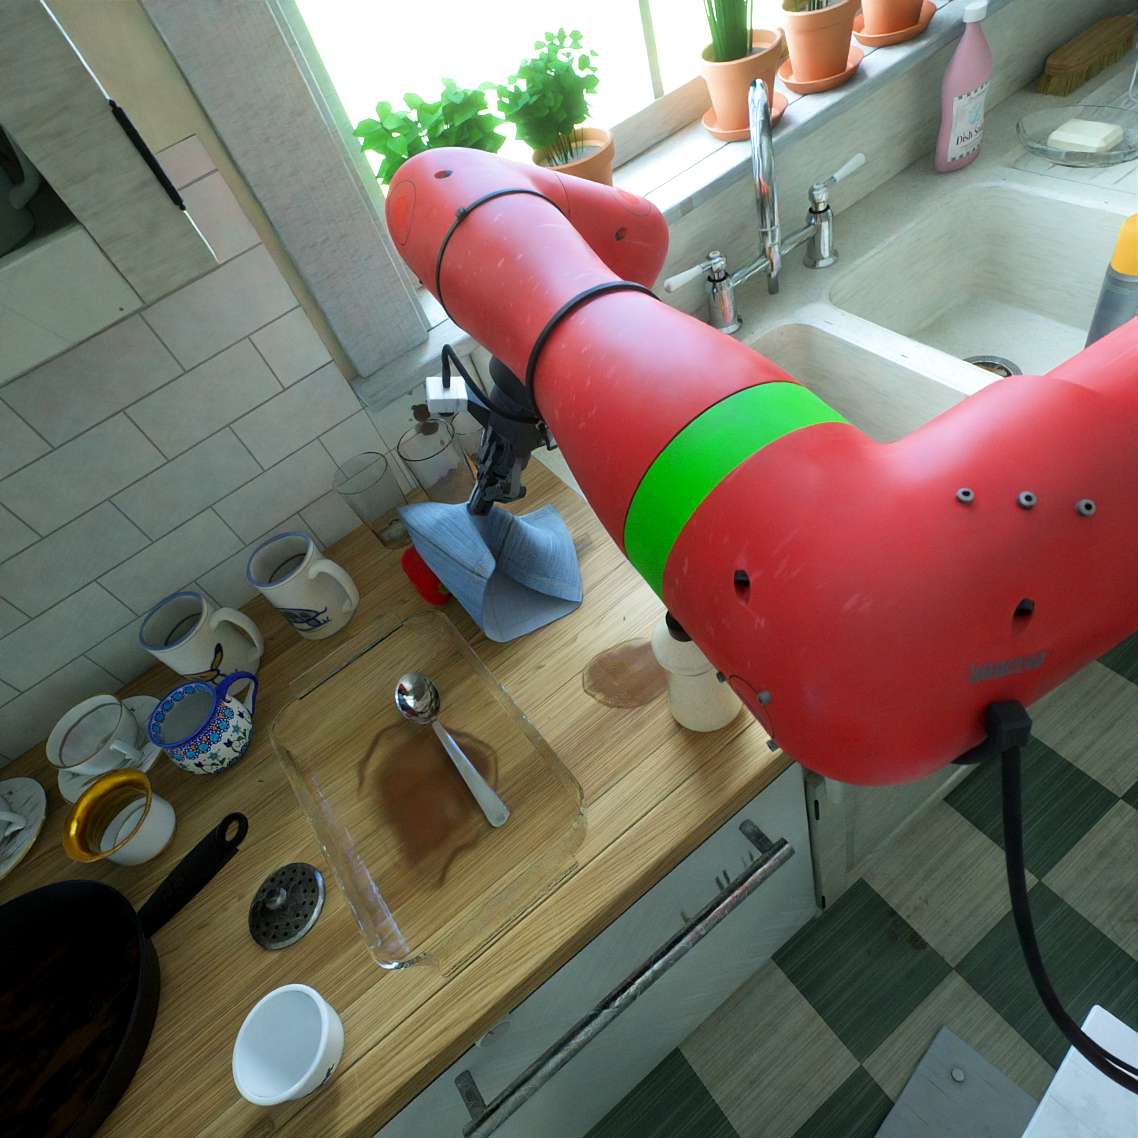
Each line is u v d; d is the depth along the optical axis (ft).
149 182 1.552
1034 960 1.085
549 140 3.169
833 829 3.637
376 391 3.048
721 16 3.341
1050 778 4.946
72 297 1.581
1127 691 5.161
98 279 1.589
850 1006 4.459
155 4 2.170
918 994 4.414
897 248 3.926
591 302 1.390
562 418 1.348
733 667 1.069
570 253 1.526
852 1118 4.152
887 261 3.933
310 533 3.410
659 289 3.693
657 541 1.148
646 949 3.065
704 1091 4.385
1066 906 4.500
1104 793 4.816
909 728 0.925
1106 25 4.317
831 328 3.581
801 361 3.823
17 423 2.545
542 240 1.544
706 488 1.081
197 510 3.054
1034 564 0.927
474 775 2.528
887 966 4.535
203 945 2.467
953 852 4.821
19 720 3.098
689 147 3.679
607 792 2.444
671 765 2.446
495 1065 2.785
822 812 3.383
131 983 2.429
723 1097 4.346
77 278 1.569
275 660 3.159
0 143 2.160
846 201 4.111
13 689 3.016
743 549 1.026
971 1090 4.072
